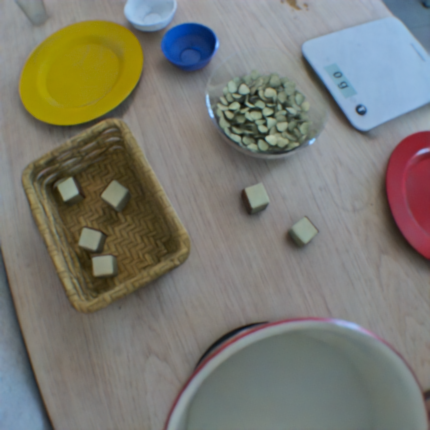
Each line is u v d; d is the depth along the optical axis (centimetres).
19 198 46.2
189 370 40.1
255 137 44.8
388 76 48.7
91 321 41.7
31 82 49.4
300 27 53.4
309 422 27.9
